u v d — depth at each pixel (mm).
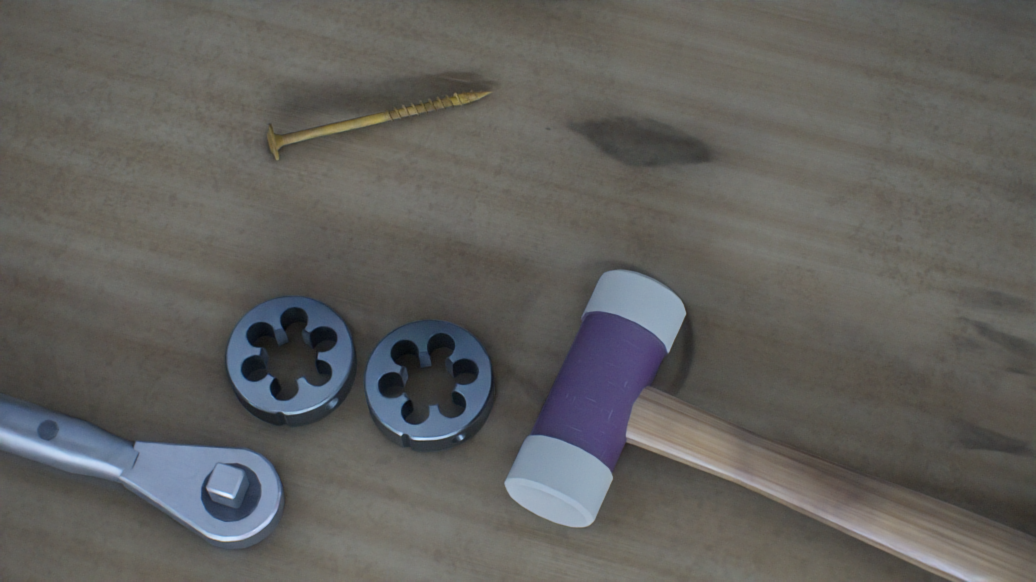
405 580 847
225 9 963
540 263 904
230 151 932
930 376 877
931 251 901
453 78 944
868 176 917
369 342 891
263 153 931
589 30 952
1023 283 893
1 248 915
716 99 935
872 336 885
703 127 929
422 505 860
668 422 843
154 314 900
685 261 902
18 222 920
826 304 892
